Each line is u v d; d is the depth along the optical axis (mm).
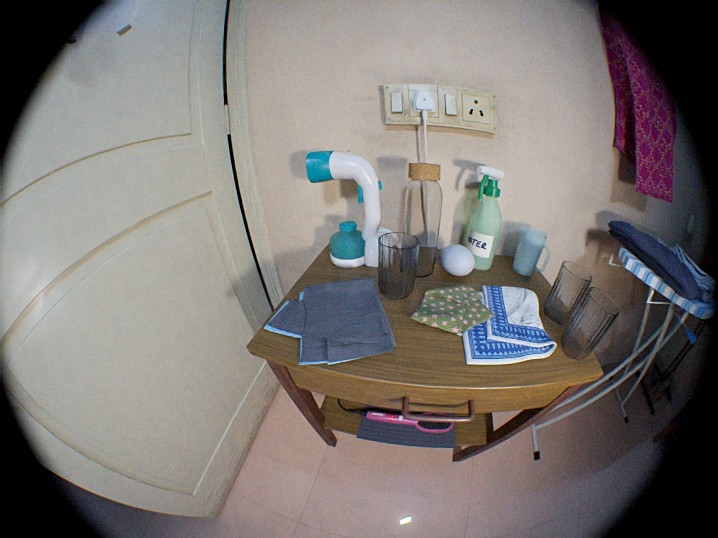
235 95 398
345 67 330
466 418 208
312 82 364
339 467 566
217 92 373
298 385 325
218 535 204
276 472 529
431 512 356
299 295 373
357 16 235
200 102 335
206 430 419
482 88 279
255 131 462
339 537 300
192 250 440
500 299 310
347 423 492
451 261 366
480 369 212
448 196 444
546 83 198
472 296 324
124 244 249
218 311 544
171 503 162
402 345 263
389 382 219
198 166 407
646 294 260
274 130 453
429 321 283
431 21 208
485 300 315
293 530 313
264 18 245
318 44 299
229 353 582
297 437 678
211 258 510
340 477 528
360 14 230
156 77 178
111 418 148
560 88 184
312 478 521
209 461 387
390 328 268
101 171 156
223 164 493
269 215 601
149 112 213
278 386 879
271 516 353
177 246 391
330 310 300
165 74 195
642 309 292
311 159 343
